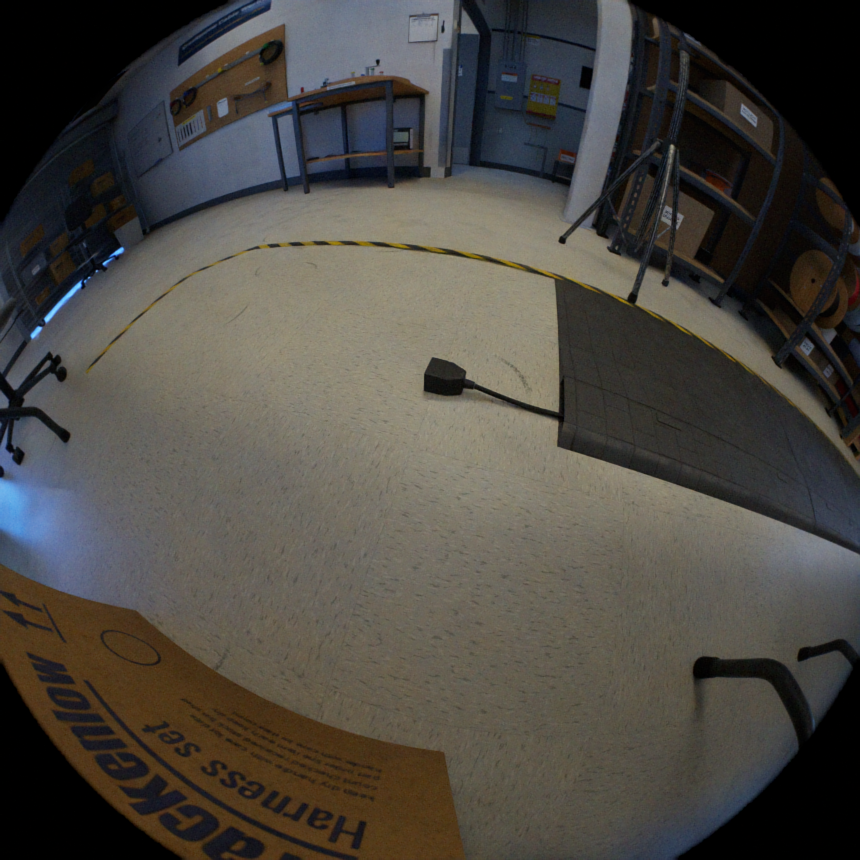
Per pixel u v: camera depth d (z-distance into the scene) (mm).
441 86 1079
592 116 615
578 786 141
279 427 387
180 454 355
